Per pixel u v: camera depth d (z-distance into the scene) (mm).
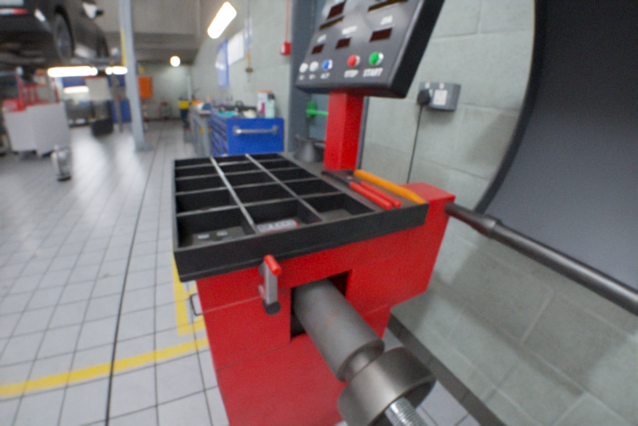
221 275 387
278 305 392
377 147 1221
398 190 566
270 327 484
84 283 1445
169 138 6350
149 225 2188
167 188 3048
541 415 667
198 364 1075
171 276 1603
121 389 915
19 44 2306
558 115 488
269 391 575
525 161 554
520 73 631
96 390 888
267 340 496
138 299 1389
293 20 1728
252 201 577
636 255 357
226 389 501
